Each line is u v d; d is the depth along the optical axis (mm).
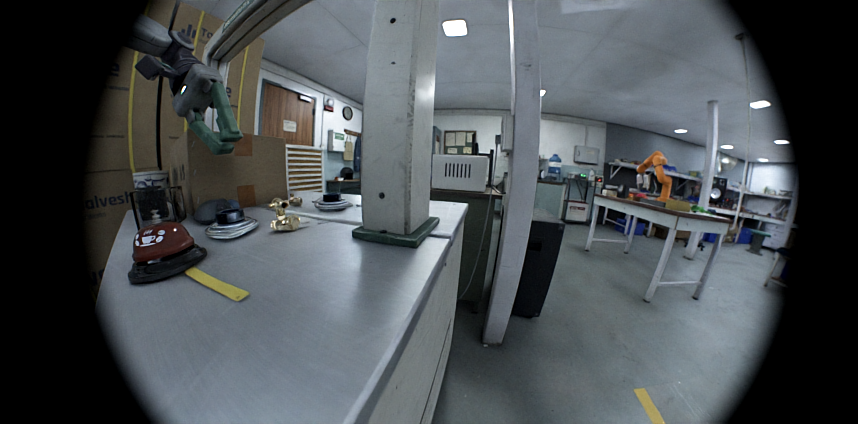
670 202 835
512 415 450
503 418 444
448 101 3304
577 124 3133
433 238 252
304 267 149
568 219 3327
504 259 706
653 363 483
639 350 582
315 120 2396
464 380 616
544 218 904
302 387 52
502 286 730
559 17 960
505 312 751
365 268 162
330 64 1824
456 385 593
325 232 246
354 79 2317
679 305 782
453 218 367
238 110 631
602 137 3034
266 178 412
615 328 774
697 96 1071
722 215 1915
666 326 659
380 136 209
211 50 302
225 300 84
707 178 1208
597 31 963
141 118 235
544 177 3322
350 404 50
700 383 278
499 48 1557
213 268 112
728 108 893
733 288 695
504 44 1476
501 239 747
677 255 1597
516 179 637
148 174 195
